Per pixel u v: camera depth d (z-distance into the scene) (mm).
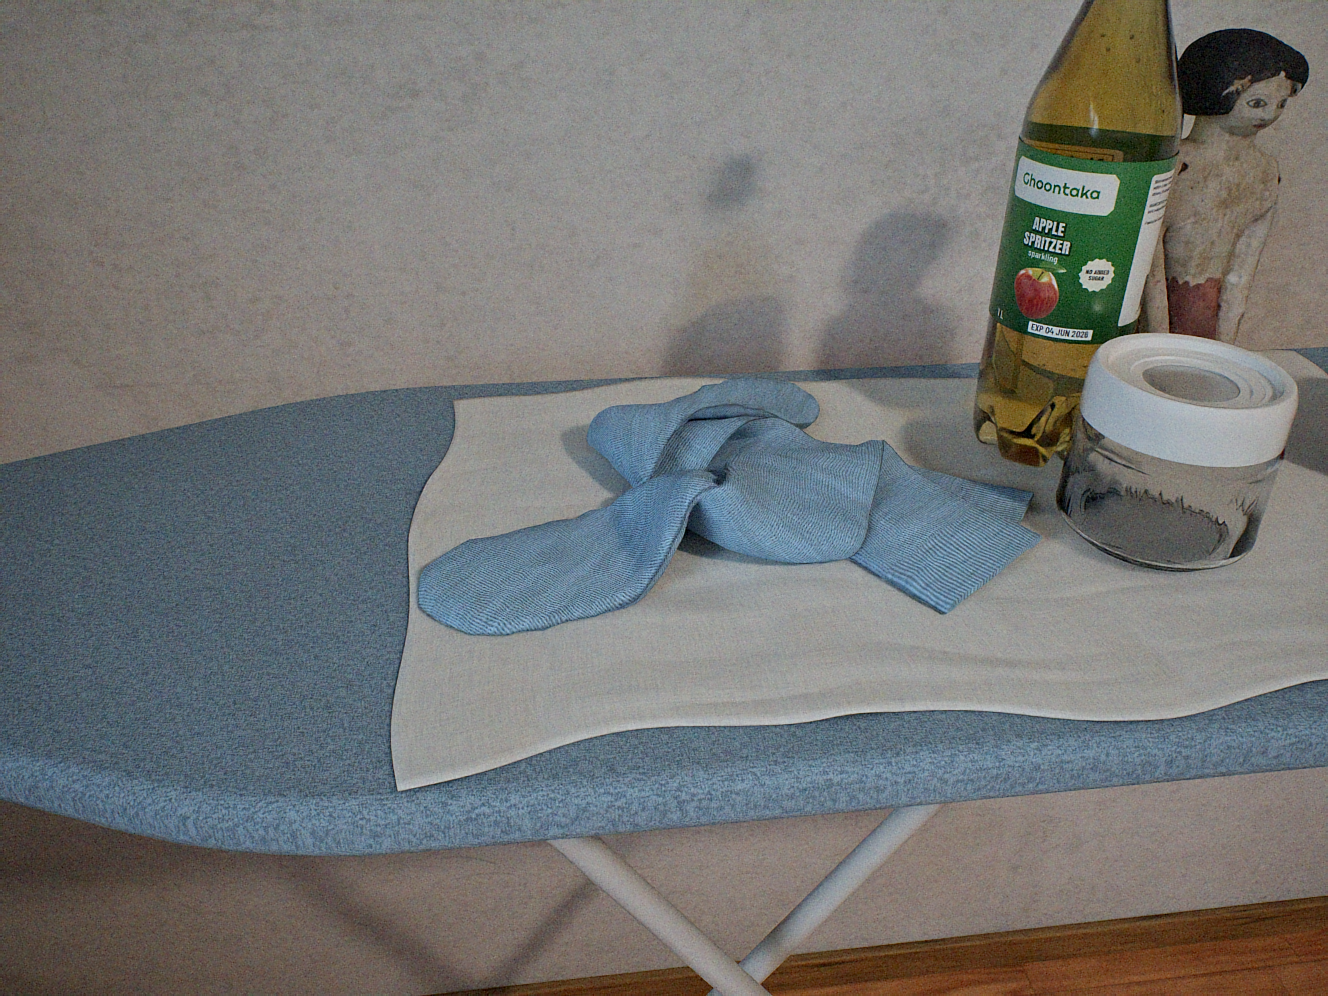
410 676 487
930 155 866
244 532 586
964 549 556
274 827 426
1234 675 497
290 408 710
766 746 456
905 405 727
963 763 455
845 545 555
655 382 749
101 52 753
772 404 706
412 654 500
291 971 1220
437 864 1170
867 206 879
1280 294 970
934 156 867
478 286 868
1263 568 571
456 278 863
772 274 896
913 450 674
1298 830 1338
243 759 444
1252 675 497
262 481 631
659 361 920
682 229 868
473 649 504
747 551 553
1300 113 891
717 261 885
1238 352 575
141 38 752
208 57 763
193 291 840
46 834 1079
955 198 886
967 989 1340
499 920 1225
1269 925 1401
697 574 559
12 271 815
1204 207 644
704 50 805
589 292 883
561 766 444
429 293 866
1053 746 461
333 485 629
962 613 534
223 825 427
